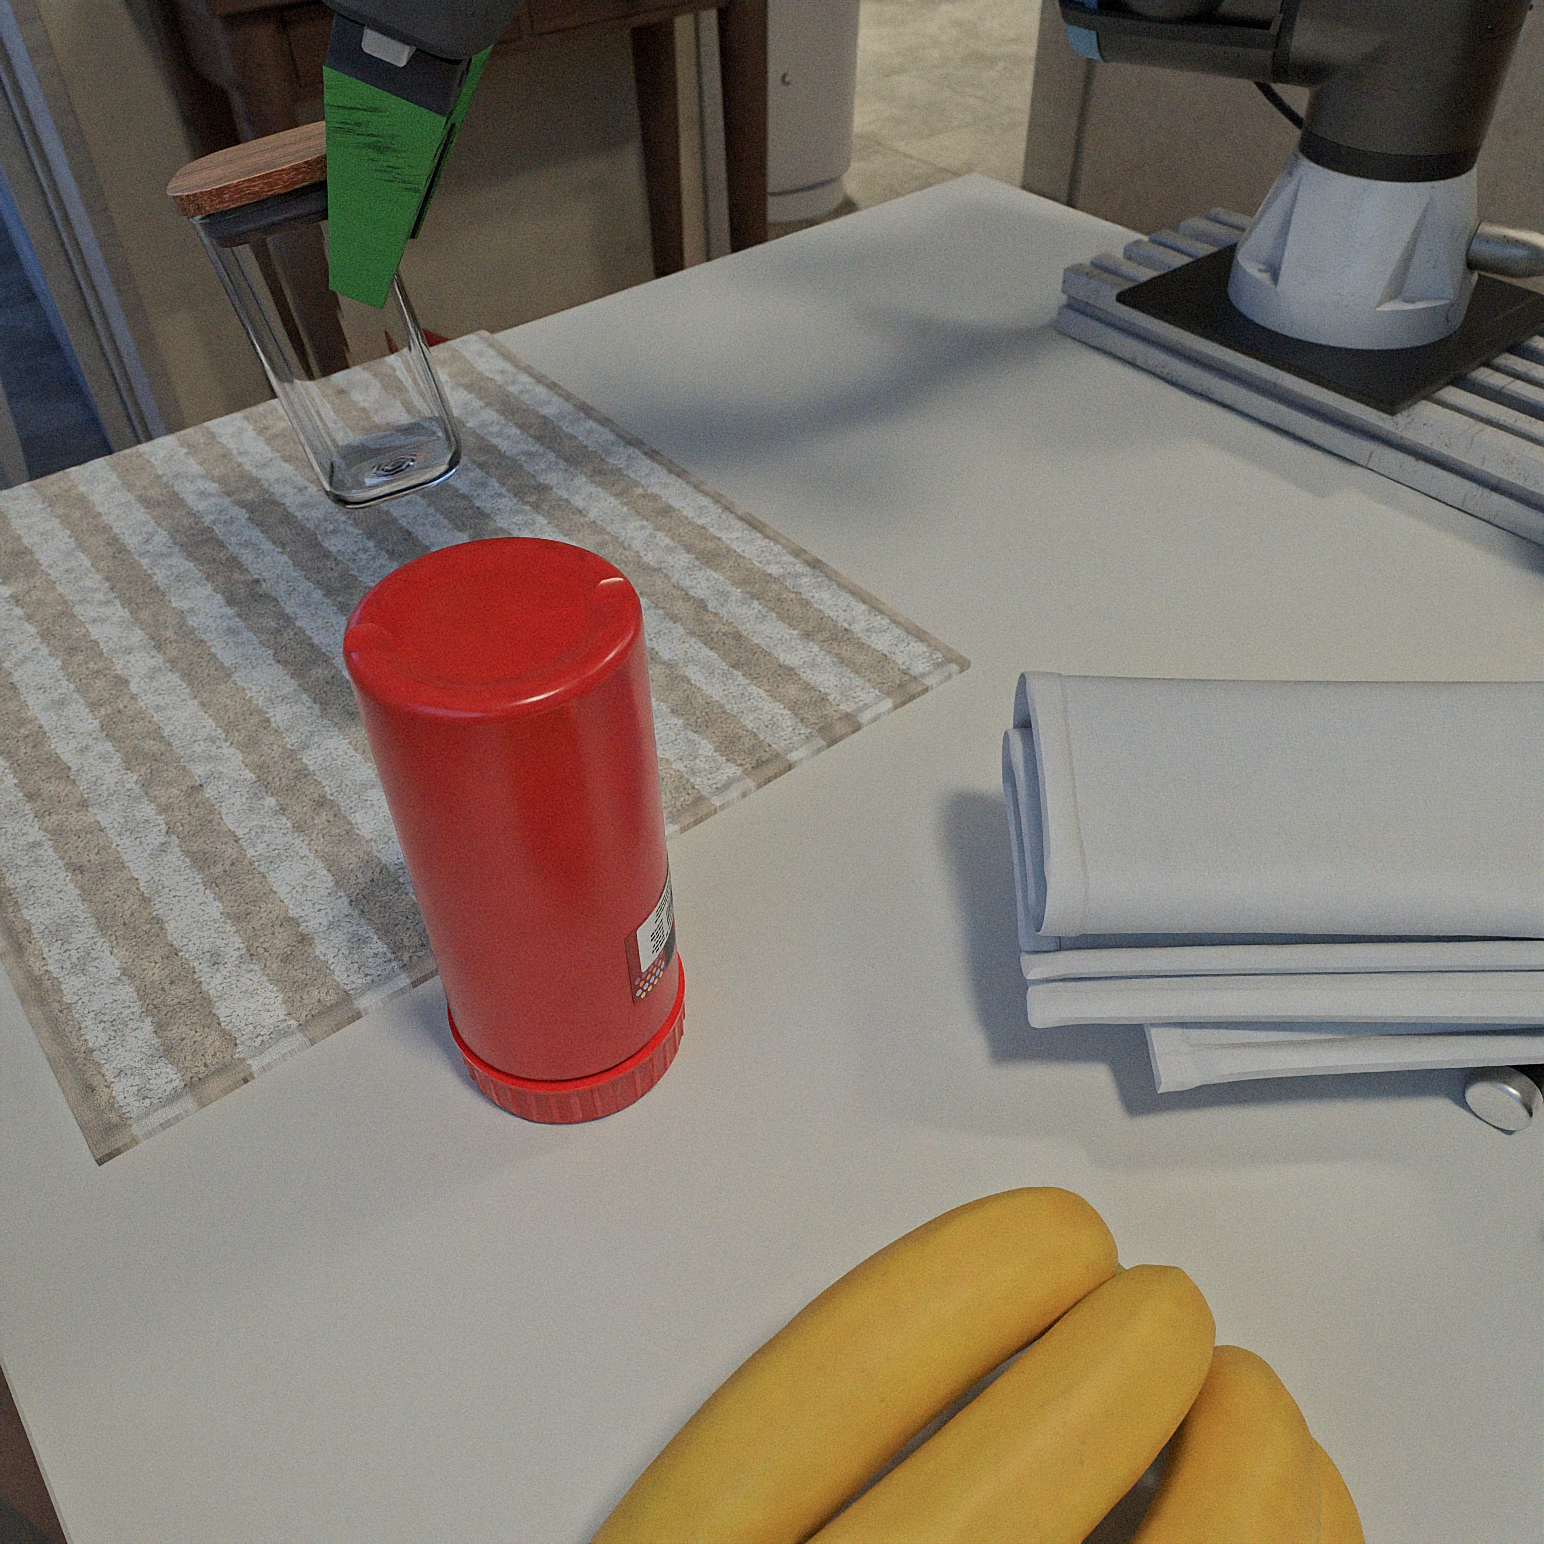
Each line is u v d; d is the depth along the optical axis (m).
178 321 1.902
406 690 0.310
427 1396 0.365
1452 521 0.671
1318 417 0.718
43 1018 0.456
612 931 0.371
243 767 0.547
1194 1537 0.271
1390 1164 0.411
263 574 0.648
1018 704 0.467
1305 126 0.697
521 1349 0.374
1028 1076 0.437
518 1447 0.355
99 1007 0.459
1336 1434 0.354
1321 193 0.689
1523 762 0.434
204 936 0.481
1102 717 0.437
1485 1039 0.403
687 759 0.546
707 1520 0.284
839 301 0.873
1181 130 2.706
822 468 0.719
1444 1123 0.421
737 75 1.888
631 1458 0.352
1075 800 0.418
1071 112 2.904
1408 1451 0.350
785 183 2.939
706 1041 0.449
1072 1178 0.410
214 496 0.702
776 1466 0.283
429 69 0.315
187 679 0.590
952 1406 0.361
